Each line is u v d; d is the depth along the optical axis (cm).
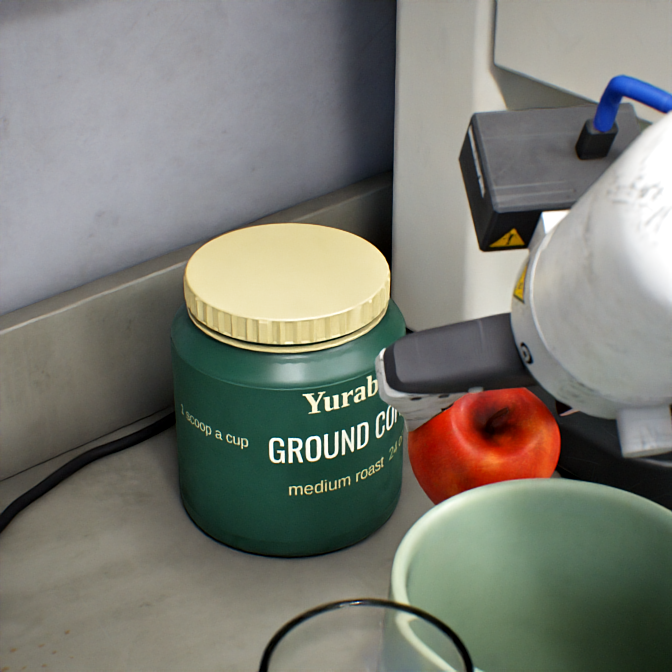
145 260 95.2
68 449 94.5
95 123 88.6
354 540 86.0
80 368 92.5
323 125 100.8
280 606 82.3
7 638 80.2
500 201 57.5
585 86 79.7
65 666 78.4
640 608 66.5
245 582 84.0
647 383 49.0
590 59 78.8
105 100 88.4
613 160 58.9
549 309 50.4
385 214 105.2
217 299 80.3
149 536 87.5
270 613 81.8
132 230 93.6
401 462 88.3
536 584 68.0
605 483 89.1
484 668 70.6
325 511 83.9
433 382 58.3
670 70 75.0
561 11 79.2
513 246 59.8
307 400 79.9
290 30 95.6
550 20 80.0
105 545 86.8
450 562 65.3
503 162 58.3
